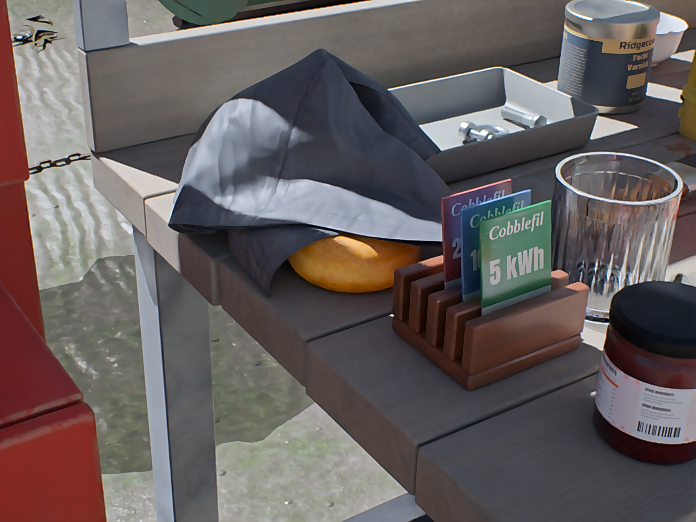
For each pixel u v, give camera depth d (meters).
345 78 0.768
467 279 0.632
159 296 0.948
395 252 0.704
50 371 0.651
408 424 0.597
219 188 0.764
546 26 1.145
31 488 0.617
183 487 1.061
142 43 0.897
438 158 0.850
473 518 0.549
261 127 0.764
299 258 0.717
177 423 1.021
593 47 0.999
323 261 0.701
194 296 0.969
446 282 0.647
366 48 1.025
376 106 0.791
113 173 0.893
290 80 0.771
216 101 0.958
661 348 0.535
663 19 1.170
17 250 0.880
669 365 0.540
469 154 0.868
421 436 0.588
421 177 0.746
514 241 0.621
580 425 0.599
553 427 0.597
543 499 0.545
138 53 0.896
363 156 0.745
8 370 0.651
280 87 0.771
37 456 0.610
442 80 1.001
